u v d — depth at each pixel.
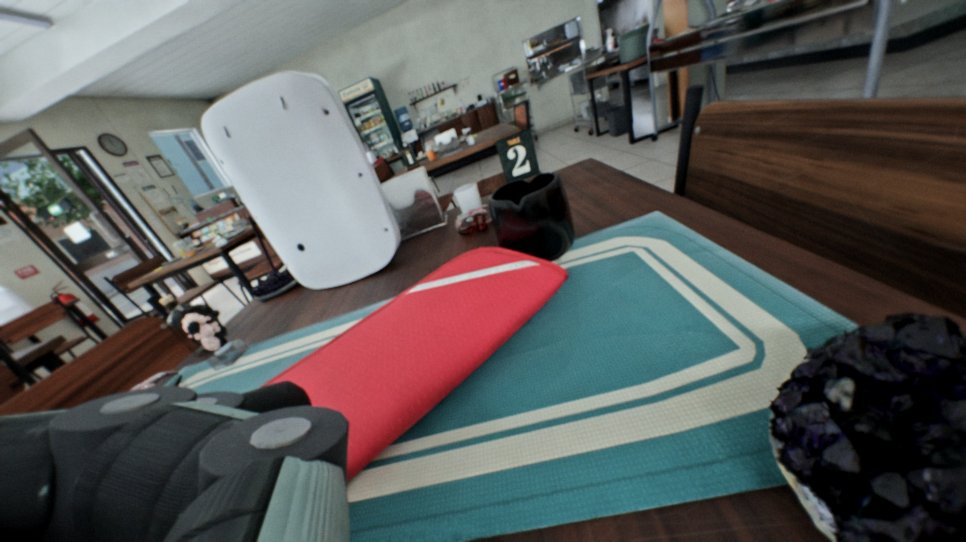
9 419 0.059
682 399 0.169
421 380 0.215
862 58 2.955
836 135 0.261
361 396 0.219
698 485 0.136
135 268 2.519
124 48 2.935
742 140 0.356
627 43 2.933
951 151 0.198
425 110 6.044
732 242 0.266
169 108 5.155
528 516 0.149
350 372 0.245
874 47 1.275
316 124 0.418
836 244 0.272
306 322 0.452
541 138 5.706
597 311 0.251
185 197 4.978
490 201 0.337
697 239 0.284
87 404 0.065
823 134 0.271
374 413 0.205
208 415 0.060
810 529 0.116
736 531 0.122
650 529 0.131
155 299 0.586
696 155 0.438
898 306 0.172
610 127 3.845
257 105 0.410
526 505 0.153
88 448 0.056
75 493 0.052
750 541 0.119
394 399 0.209
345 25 5.276
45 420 0.059
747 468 0.135
